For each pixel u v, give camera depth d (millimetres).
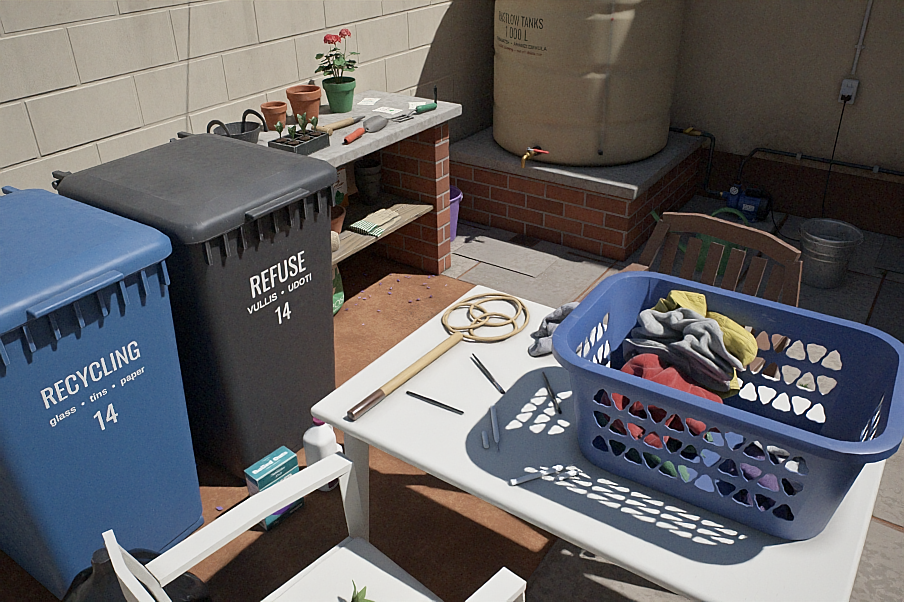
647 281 1579
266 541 2227
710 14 4091
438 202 3516
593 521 1330
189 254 1925
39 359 1625
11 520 1858
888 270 3661
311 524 2284
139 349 1854
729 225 2136
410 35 3770
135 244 1754
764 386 1672
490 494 1398
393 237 3779
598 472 1440
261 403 2317
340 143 2870
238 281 2062
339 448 2399
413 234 3686
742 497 1354
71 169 2490
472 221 4265
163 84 2689
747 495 1320
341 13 3326
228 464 2411
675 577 1219
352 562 1616
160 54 2643
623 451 1383
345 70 3147
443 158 3446
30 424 1657
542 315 1963
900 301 3398
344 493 1617
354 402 1650
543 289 3559
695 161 4370
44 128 2373
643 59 3573
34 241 1754
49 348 1638
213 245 1943
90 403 1779
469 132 4493
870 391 1368
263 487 2178
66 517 1824
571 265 3774
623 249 3758
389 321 3334
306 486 1515
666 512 1345
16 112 2287
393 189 3634
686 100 4376
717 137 4362
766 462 1204
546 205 3919
